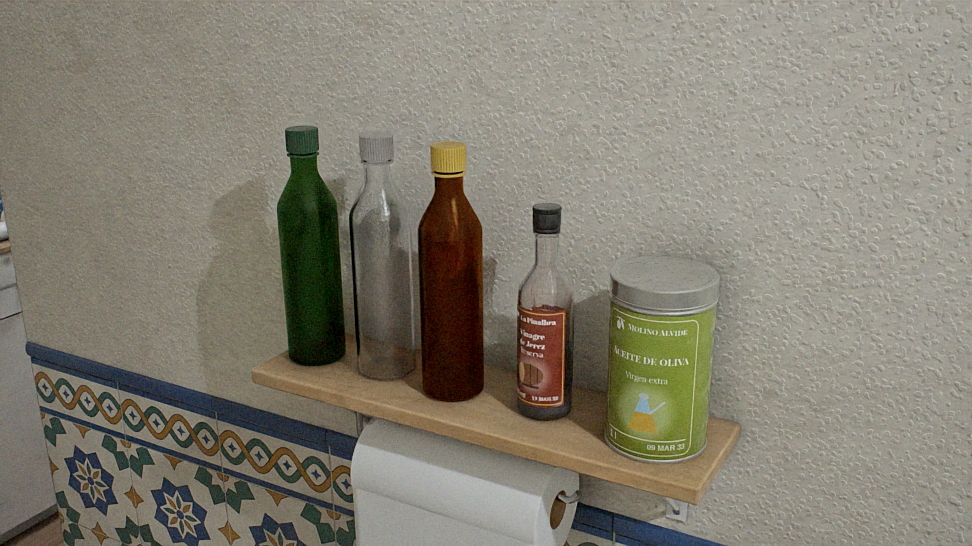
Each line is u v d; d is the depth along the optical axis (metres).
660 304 0.837
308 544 1.344
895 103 0.806
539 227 0.914
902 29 0.787
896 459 0.896
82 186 1.357
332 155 1.119
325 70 1.087
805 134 0.850
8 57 1.353
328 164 1.126
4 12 1.329
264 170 1.178
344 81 1.079
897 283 0.849
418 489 1.032
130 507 1.531
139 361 1.410
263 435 1.322
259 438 1.328
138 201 1.308
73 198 1.374
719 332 0.946
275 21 1.102
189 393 1.367
